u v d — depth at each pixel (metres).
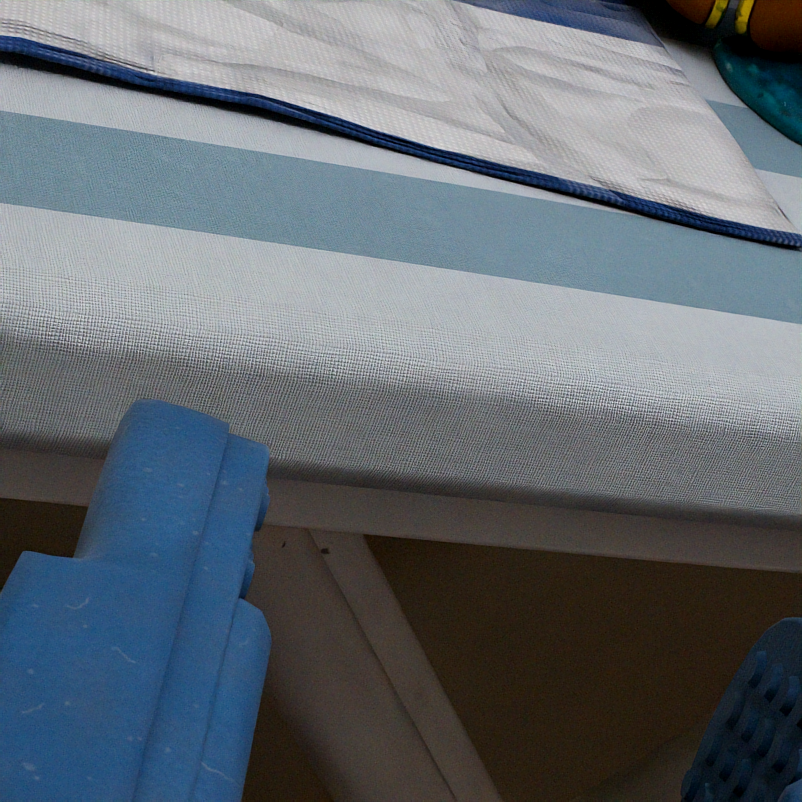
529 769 0.942
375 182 0.261
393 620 0.596
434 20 0.313
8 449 0.234
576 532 0.266
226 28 0.283
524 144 0.284
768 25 0.329
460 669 0.890
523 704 0.914
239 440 0.147
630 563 0.879
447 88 0.292
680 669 0.928
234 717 0.121
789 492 0.258
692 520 0.259
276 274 0.233
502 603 0.873
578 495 0.249
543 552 0.861
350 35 0.296
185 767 0.115
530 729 0.925
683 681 0.934
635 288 0.260
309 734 0.437
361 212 0.253
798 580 0.914
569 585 0.877
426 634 0.872
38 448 0.225
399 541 0.836
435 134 0.277
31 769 0.110
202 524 0.135
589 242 0.267
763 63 0.333
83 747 0.112
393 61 0.294
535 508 0.261
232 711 0.121
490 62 0.306
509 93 0.299
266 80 0.272
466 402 0.236
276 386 0.227
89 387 0.221
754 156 0.312
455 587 0.860
